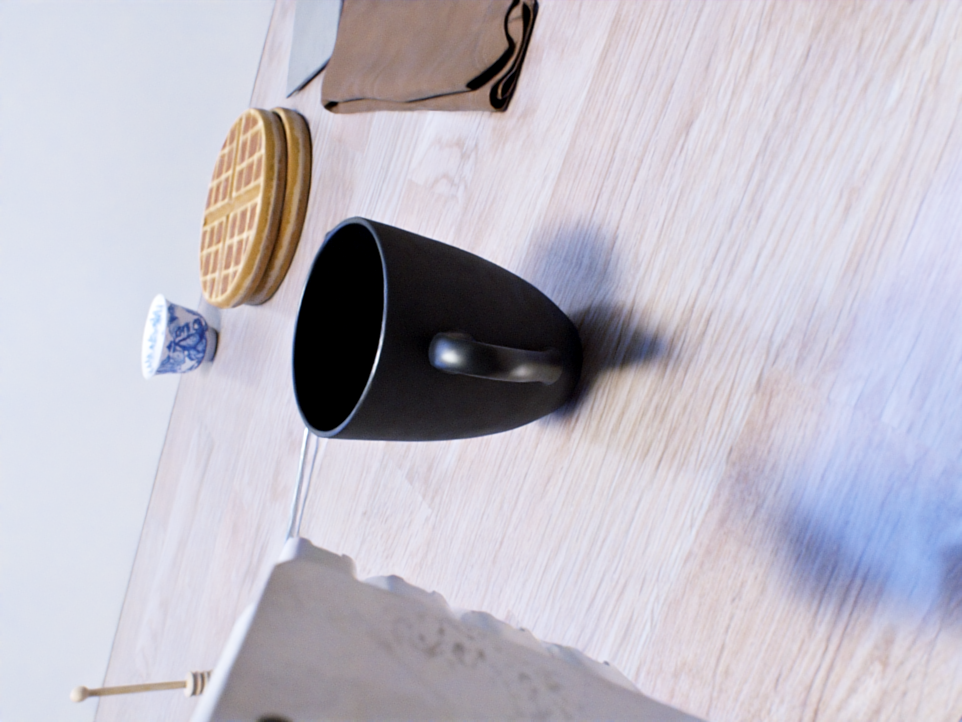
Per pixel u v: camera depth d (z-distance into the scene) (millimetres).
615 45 369
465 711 90
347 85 579
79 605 965
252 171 674
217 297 709
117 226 827
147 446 931
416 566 447
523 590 369
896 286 244
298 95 721
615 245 350
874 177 255
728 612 277
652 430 318
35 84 748
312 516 570
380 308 360
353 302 354
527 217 407
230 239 696
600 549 332
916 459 232
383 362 278
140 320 874
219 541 728
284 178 652
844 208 262
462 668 99
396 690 88
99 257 830
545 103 408
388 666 92
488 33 440
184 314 797
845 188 263
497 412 319
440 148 491
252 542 660
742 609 273
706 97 319
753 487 276
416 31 515
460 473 424
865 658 236
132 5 761
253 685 77
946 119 239
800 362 268
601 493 336
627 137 354
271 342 689
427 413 300
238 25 811
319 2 688
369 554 494
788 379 271
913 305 239
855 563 243
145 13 769
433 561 434
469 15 466
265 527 641
